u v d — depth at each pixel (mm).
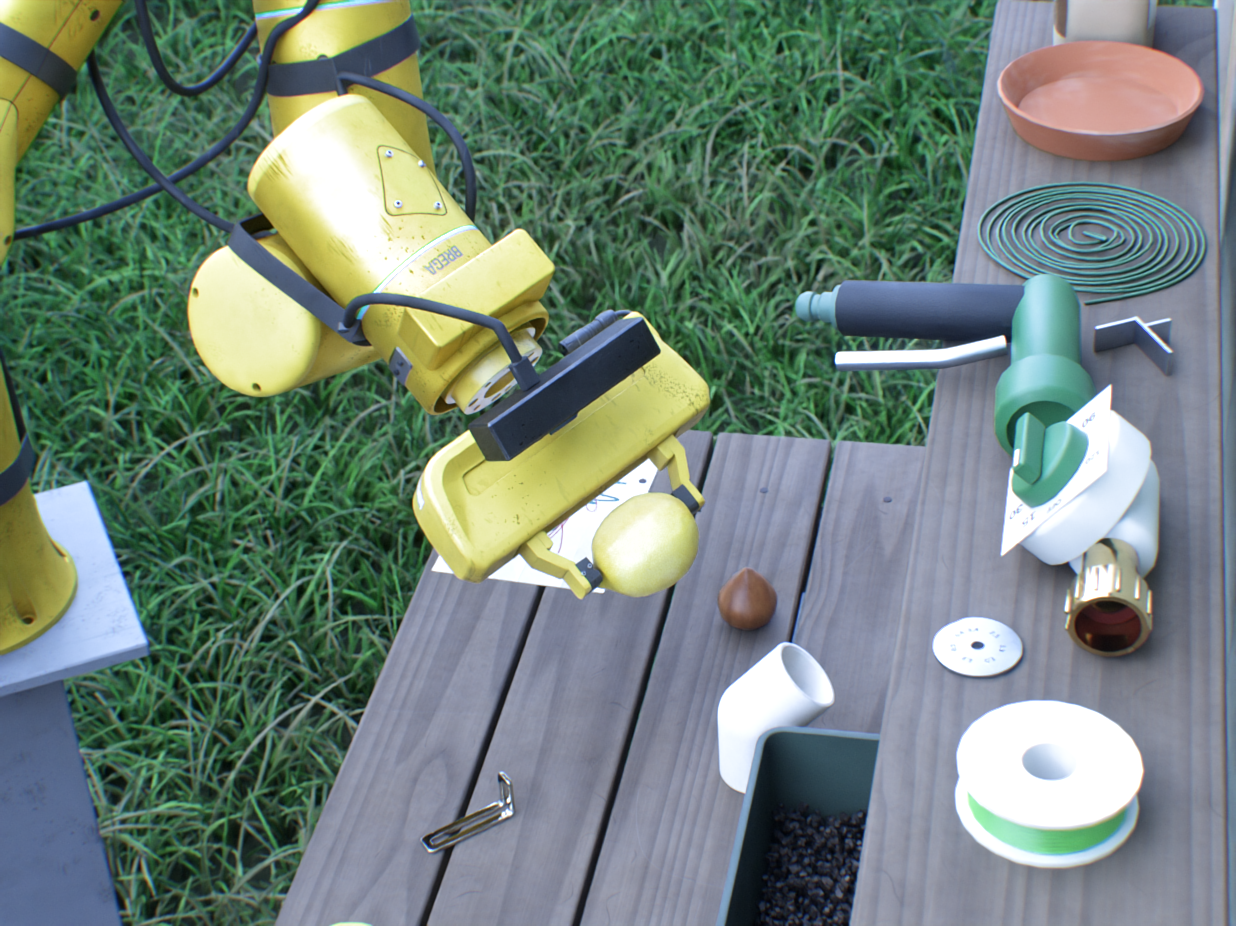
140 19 1520
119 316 3454
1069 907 908
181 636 2899
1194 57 1483
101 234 3700
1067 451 1047
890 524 1703
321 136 1477
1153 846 932
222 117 4034
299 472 3167
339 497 3169
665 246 3740
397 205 1468
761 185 3799
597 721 1547
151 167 1580
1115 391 1189
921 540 1098
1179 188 1351
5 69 1487
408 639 1625
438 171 3880
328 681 2850
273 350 1519
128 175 3816
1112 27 1454
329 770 2677
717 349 3399
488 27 4224
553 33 4389
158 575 2987
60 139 4014
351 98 1500
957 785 963
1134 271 1281
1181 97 1417
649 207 3825
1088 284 1270
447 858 1466
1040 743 951
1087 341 1227
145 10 1517
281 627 2936
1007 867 927
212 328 1538
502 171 3808
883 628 1609
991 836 938
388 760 1527
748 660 1589
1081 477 1039
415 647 1618
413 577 3036
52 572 1766
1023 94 1440
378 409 3407
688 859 1442
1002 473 1137
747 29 4211
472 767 1518
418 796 1498
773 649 1597
